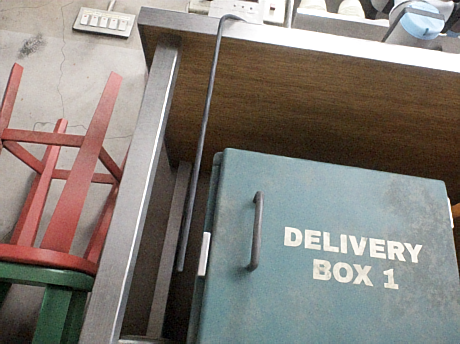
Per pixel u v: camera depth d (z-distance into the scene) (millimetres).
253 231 471
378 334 474
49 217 1025
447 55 593
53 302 675
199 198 1094
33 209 922
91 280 767
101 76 1241
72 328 818
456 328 492
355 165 979
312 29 1145
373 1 965
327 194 548
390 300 495
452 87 644
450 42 1136
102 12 1340
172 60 570
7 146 822
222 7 886
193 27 562
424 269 520
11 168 1073
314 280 492
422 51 591
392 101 700
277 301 474
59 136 780
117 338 426
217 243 494
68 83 1216
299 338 459
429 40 732
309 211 532
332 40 581
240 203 522
